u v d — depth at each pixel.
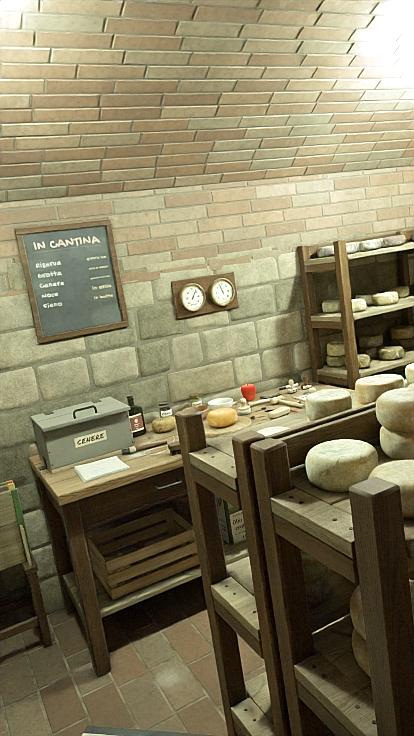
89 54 2.216
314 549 0.939
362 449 1.030
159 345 3.166
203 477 1.298
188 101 2.644
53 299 2.876
